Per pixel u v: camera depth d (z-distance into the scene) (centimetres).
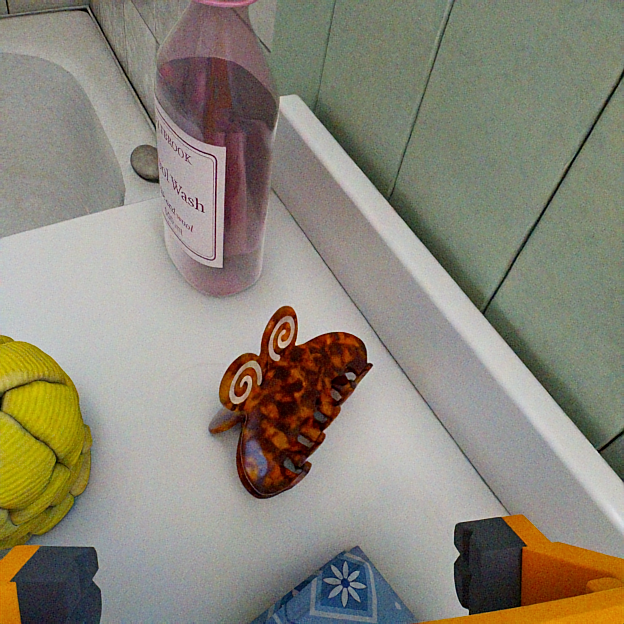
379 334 35.7
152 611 22.7
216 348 32.4
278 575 25.3
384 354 35.5
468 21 25.8
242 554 25.5
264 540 26.2
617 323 24.3
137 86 80.0
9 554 8.9
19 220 101.6
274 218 40.5
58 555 9.1
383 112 33.2
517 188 26.7
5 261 31.9
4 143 91.3
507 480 29.5
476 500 30.7
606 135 22.0
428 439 32.4
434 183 31.5
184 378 30.6
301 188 38.2
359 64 33.6
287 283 37.0
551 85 23.3
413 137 31.7
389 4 29.8
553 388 28.8
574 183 23.9
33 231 33.9
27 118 89.3
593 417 27.1
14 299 30.5
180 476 27.1
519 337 29.7
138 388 29.4
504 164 26.9
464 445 31.8
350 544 27.3
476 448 30.9
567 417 27.0
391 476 30.3
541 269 27.0
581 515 25.6
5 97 85.8
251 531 26.3
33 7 88.3
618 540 24.1
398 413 33.0
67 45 85.2
